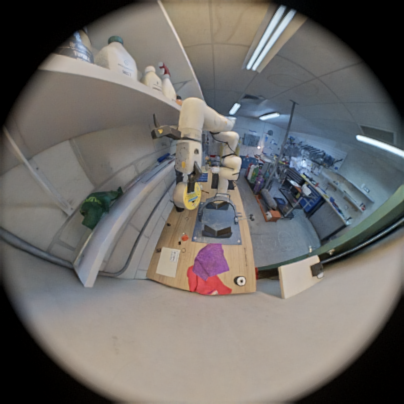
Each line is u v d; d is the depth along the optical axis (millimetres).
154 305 131
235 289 326
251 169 2500
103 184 171
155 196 503
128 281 212
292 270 209
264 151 3332
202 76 416
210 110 166
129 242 296
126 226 288
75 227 78
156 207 495
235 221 624
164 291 271
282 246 1215
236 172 600
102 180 164
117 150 190
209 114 172
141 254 367
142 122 218
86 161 93
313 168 1484
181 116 156
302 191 1150
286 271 216
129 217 305
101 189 165
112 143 158
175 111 194
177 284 351
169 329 58
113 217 151
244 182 2877
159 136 144
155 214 516
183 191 270
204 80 509
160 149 464
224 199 472
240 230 595
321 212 1098
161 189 565
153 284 317
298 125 1108
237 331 60
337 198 727
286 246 1196
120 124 140
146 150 345
